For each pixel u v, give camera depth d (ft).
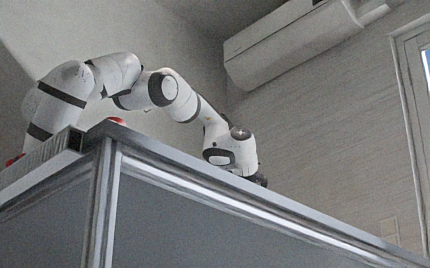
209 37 11.348
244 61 10.061
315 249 4.217
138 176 2.897
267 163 9.572
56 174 3.049
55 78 4.349
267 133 9.830
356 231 4.006
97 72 4.835
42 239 4.162
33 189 3.226
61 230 3.964
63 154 2.753
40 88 4.465
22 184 3.086
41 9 8.602
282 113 9.722
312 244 4.114
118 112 9.007
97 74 4.832
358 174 8.074
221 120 6.477
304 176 8.848
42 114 4.327
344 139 8.497
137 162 2.823
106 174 2.660
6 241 4.250
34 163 2.953
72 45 8.806
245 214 3.362
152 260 4.529
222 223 3.750
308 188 8.700
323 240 3.735
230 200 3.214
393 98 8.055
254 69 10.015
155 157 2.923
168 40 10.449
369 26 8.880
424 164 7.480
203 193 3.080
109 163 2.701
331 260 4.468
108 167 2.683
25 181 3.049
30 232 4.033
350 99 8.676
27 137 4.310
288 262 4.515
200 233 3.931
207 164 3.131
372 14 8.682
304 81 9.585
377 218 7.568
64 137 2.795
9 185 3.109
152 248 4.253
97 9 9.454
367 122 8.273
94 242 2.485
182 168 3.036
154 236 4.009
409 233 7.109
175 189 3.035
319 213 3.743
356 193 7.984
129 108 5.546
